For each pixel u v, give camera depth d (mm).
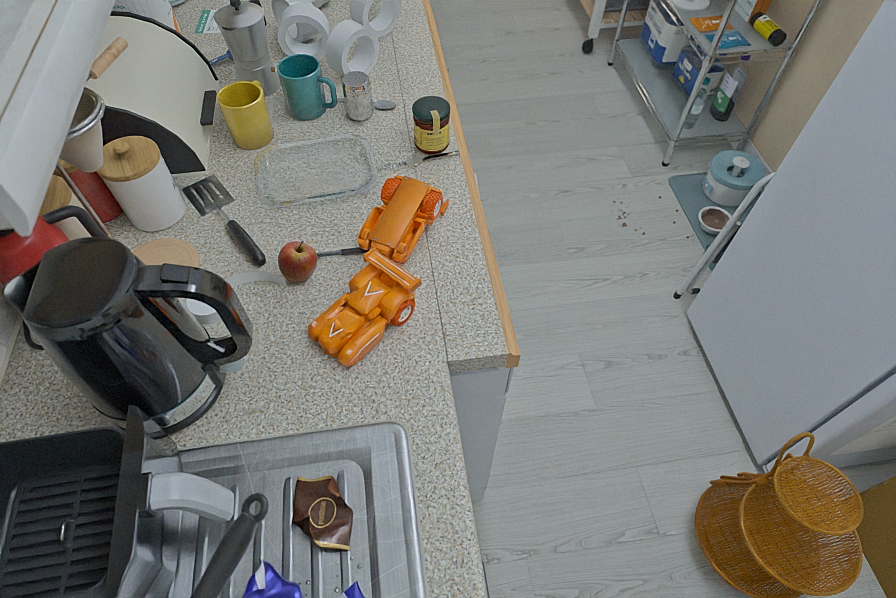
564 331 1917
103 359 604
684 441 1696
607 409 1754
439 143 1047
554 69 2794
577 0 3180
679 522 1562
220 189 1015
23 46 476
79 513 686
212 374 741
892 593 1437
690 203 2266
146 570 588
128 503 585
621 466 1651
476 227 971
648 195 2294
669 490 1612
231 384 796
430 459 736
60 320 560
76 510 677
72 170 873
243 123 1027
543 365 1841
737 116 2386
